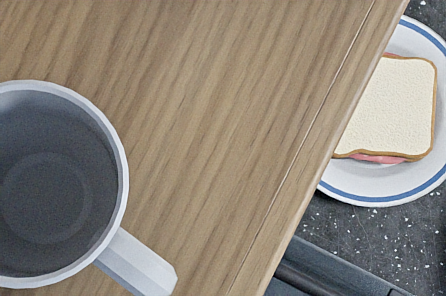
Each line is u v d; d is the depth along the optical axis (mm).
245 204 380
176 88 386
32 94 334
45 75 386
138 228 378
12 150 367
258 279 377
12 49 387
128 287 326
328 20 391
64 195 373
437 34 1108
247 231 379
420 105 1074
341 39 390
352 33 390
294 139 384
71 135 363
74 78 386
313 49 389
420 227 1100
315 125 385
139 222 379
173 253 377
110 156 352
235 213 380
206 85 386
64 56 387
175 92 386
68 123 358
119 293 375
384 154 1068
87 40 388
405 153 1068
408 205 1103
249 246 378
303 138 384
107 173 360
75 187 373
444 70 1108
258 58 388
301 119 385
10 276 323
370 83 1077
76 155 370
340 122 385
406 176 1092
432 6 1134
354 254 1094
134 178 381
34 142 368
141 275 324
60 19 389
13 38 388
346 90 387
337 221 1099
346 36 390
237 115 385
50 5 390
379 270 1092
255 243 378
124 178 324
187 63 387
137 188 380
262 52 388
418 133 1070
